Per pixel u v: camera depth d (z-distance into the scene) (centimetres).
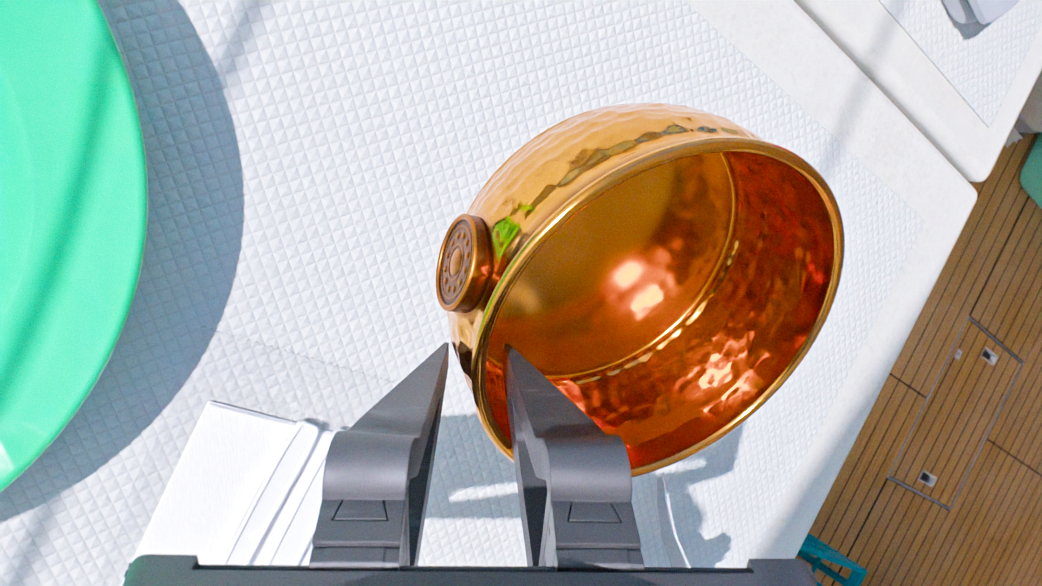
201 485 27.6
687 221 27.3
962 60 42.2
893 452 213.2
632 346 29.9
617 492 17.6
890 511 219.4
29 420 21.7
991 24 42.7
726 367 28.3
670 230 27.2
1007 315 224.5
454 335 22.9
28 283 21.5
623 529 17.0
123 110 20.8
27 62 20.2
